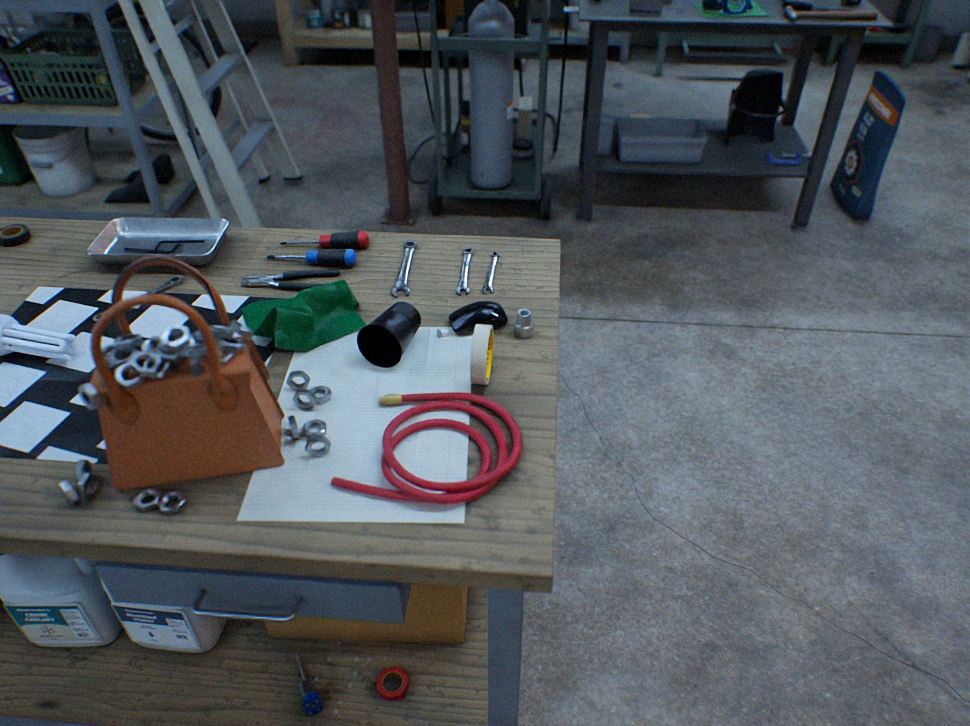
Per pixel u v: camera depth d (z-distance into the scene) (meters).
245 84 3.284
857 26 2.656
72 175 3.288
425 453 1.075
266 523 0.981
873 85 3.234
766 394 2.440
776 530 2.023
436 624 1.489
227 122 4.185
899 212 3.363
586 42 4.836
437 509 0.997
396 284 1.398
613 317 2.767
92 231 1.564
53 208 3.242
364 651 1.518
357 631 1.515
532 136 3.696
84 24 5.222
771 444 2.268
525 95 4.478
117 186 3.398
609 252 3.115
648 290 2.900
